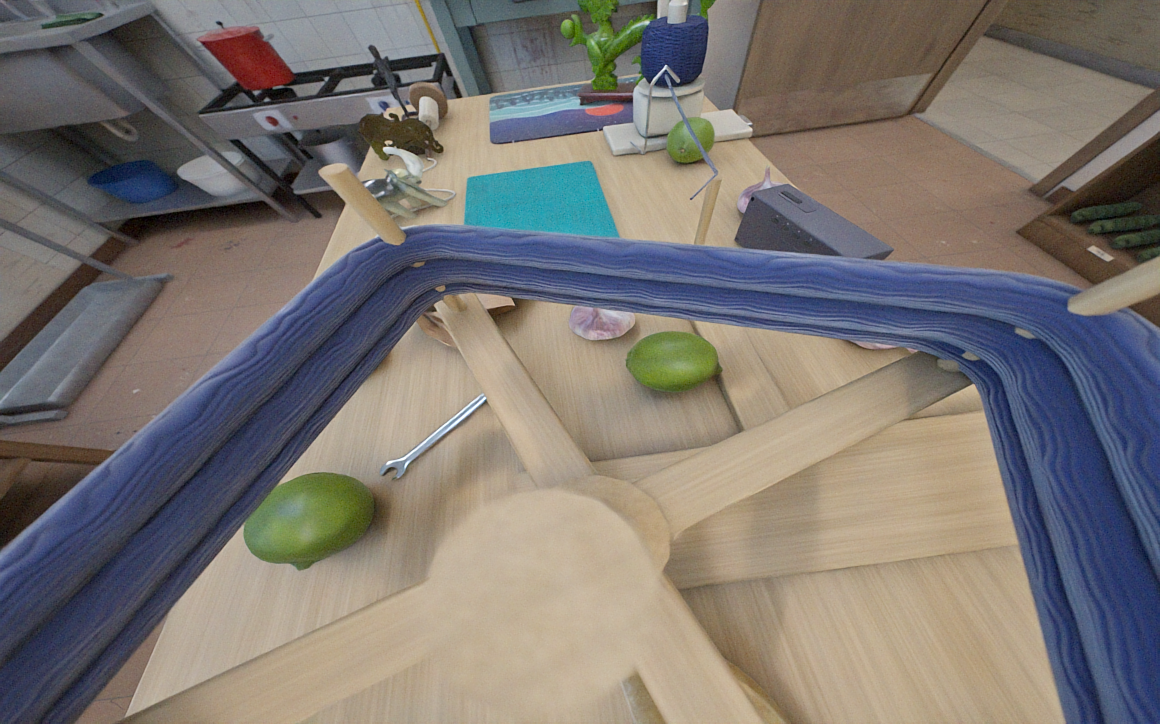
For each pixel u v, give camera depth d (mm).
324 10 1463
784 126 1969
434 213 460
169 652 207
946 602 192
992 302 125
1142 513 91
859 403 158
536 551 59
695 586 190
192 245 1833
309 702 114
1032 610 187
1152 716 79
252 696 116
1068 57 2258
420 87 585
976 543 190
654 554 125
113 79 1344
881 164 1756
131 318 1500
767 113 1888
